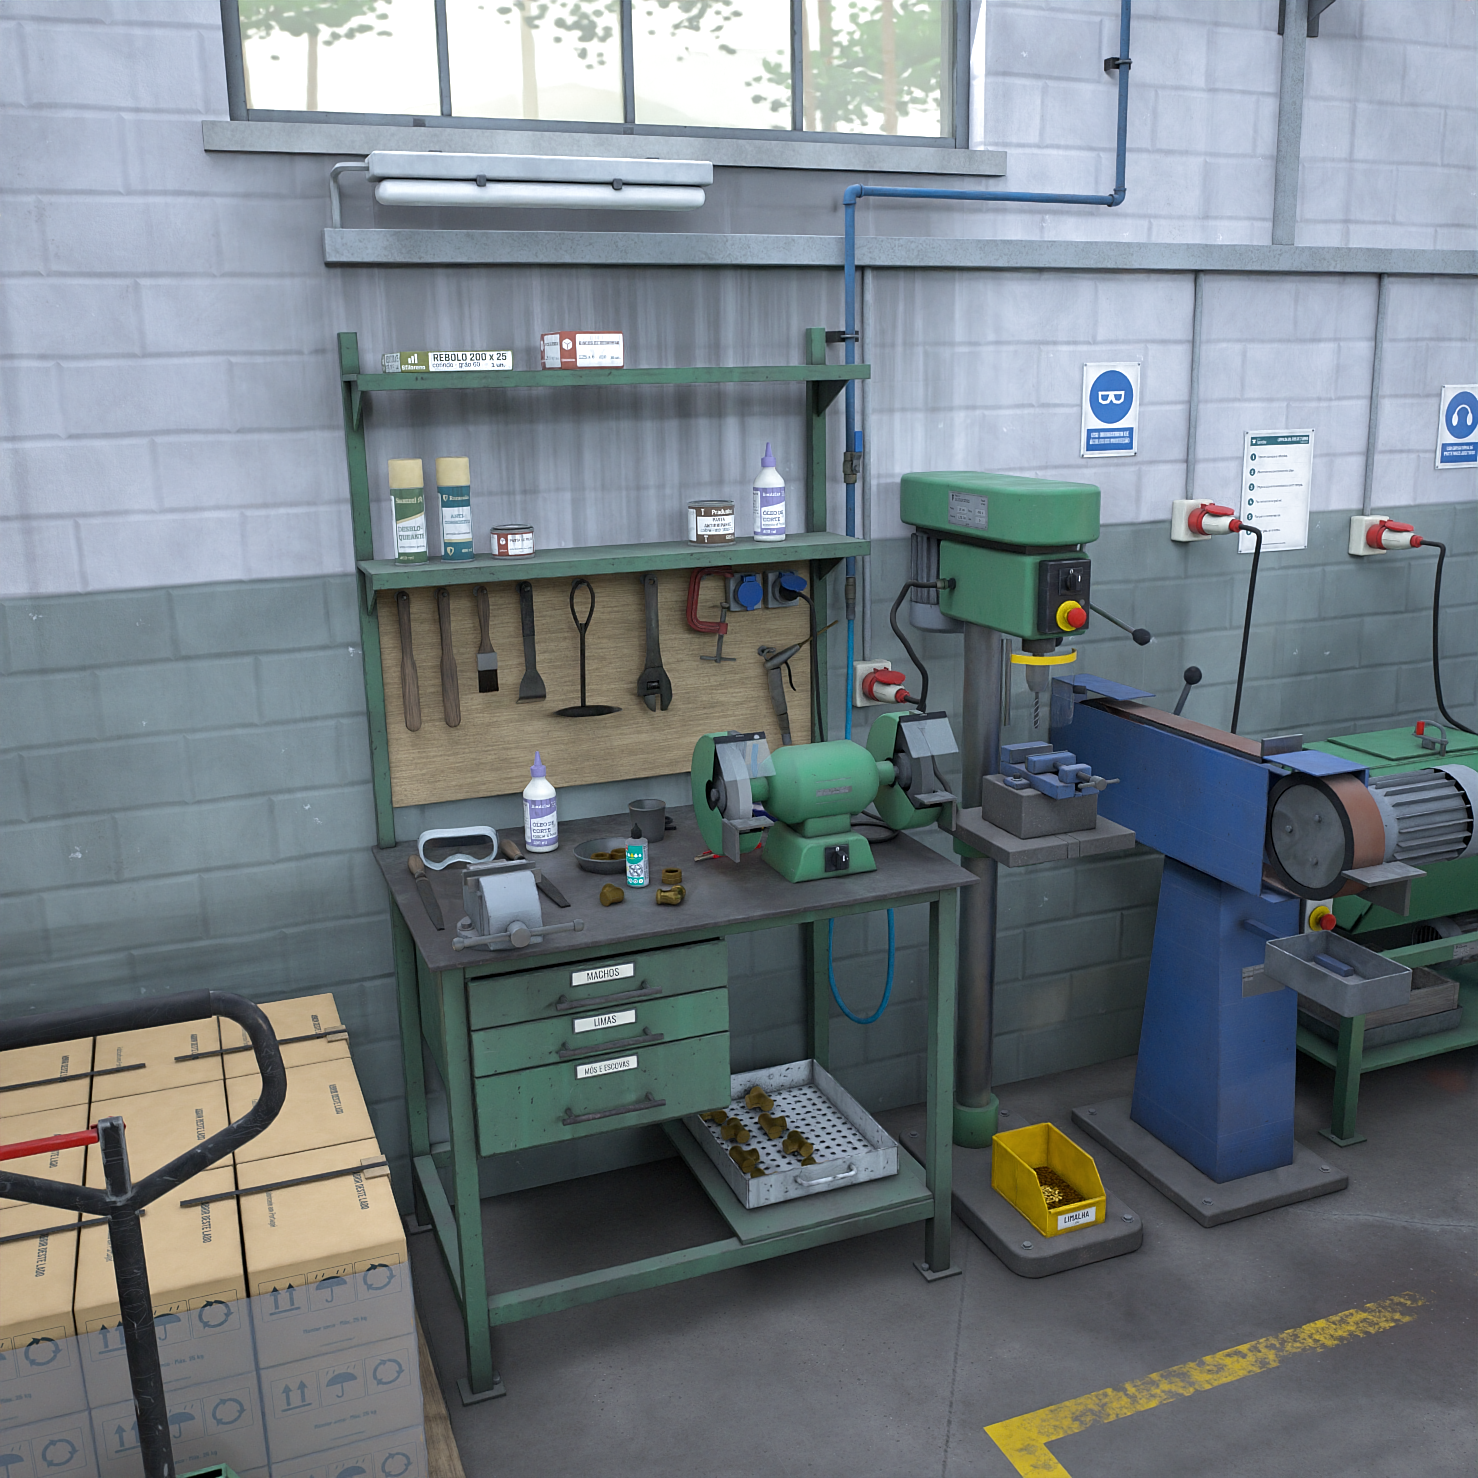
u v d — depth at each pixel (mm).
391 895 3037
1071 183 3352
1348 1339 2793
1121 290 3460
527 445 3019
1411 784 2895
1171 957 3347
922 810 2829
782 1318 2897
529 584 3002
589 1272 2758
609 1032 2608
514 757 3118
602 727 3177
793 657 3311
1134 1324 2855
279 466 2848
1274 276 3612
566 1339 2845
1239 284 3579
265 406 2816
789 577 3186
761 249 3068
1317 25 3498
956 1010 3724
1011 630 2933
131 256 2675
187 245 2706
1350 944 2917
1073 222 3375
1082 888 3791
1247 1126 3282
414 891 2781
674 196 2854
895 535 3375
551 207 2828
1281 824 2911
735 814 2713
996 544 2980
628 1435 2582
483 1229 3220
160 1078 2596
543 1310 2695
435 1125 3262
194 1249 2080
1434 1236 3116
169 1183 1512
